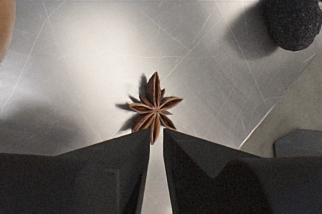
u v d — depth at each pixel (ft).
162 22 0.498
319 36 0.867
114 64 0.431
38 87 0.361
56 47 0.381
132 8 0.464
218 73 0.569
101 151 0.201
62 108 0.376
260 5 0.693
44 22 0.376
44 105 0.362
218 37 0.583
